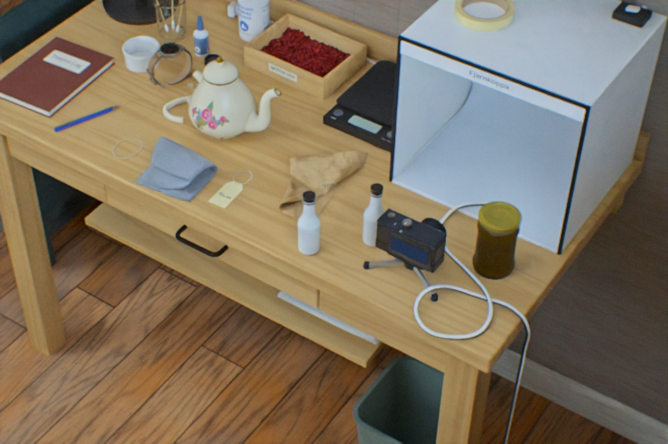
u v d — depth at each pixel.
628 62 1.984
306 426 2.791
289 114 2.404
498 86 1.977
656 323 2.531
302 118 2.395
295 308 2.610
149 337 2.989
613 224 2.444
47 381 2.891
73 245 3.225
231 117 2.288
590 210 2.174
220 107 2.280
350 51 2.517
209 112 2.285
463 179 2.254
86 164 2.302
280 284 2.227
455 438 2.173
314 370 2.911
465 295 2.046
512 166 2.280
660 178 2.312
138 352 2.955
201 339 2.984
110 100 2.439
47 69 2.488
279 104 2.427
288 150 2.324
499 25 2.045
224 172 2.278
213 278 2.676
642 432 2.727
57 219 3.099
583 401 2.780
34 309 2.846
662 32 2.091
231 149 2.327
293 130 2.368
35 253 2.734
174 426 2.793
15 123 2.386
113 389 2.872
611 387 2.720
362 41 2.527
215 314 3.044
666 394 2.633
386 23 2.485
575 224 2.122
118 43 2.582
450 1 2.116
